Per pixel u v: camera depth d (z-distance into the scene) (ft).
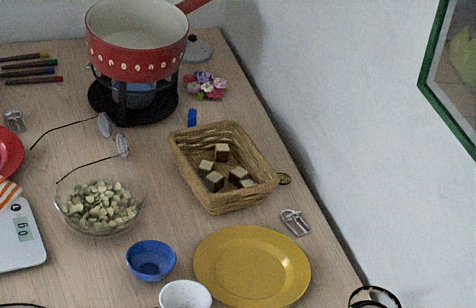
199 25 7.540
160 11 6.541
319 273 5.608
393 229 5.278
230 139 6.322
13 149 6.076
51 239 5.594
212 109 6.703
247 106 6.771
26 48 7.028
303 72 6.201
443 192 4.738
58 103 6.574
